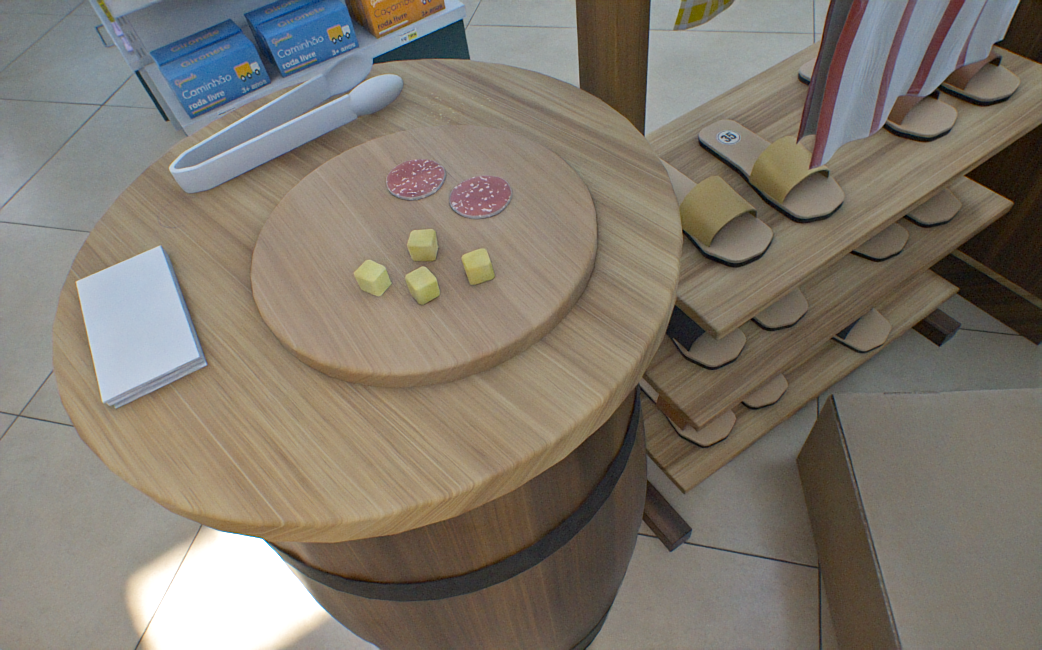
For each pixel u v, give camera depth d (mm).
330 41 1917
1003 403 1091
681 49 2251
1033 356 1425
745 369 1017
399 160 578
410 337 460
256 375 477
